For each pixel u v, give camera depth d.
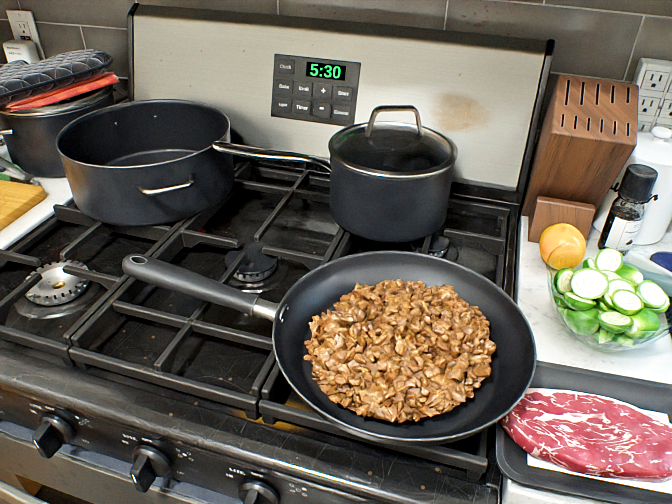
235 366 0.635
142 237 0.817
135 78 0.992
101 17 1.061
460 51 0.824
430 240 0.785
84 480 0.686
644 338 0.599
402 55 0.849
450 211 0.927
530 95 0.815
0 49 1.182
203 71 0.951
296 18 0.892
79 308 0.710
